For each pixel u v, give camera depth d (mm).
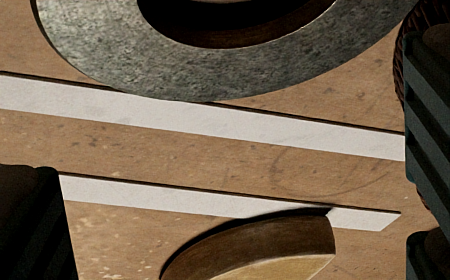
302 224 499
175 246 513
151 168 433
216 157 437
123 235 488
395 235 566
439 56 90
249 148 436
